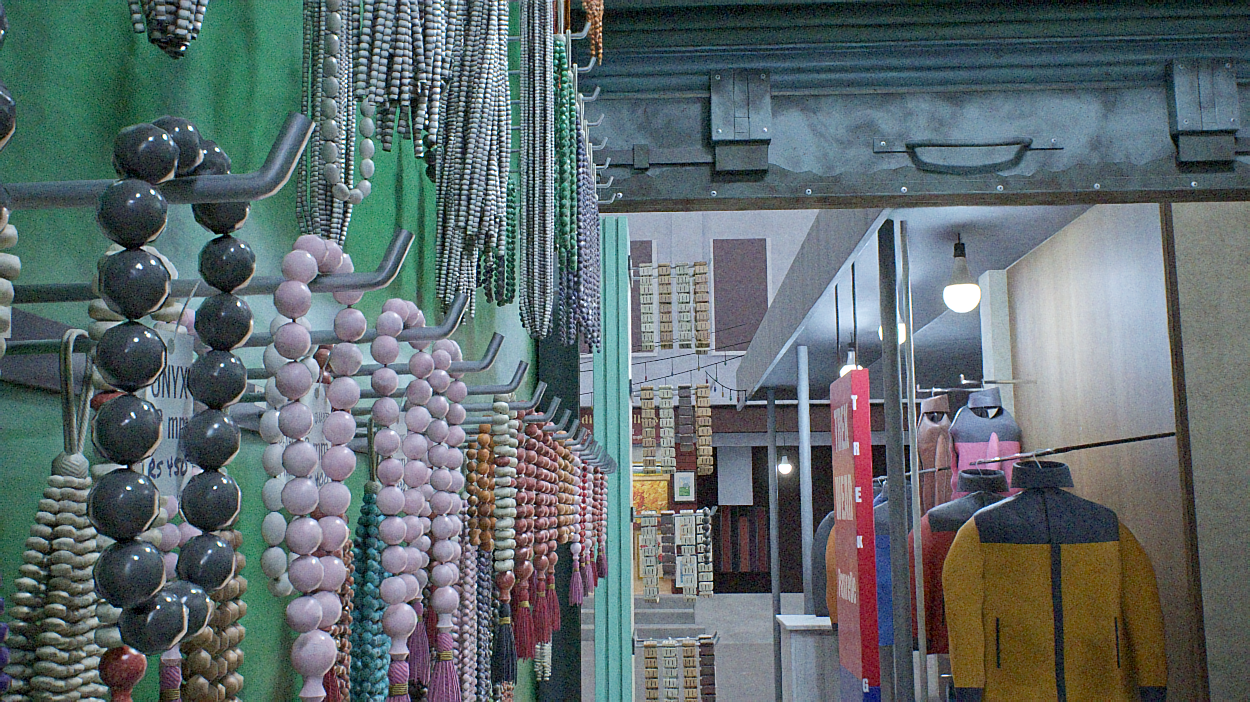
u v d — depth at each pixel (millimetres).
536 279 698
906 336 3582
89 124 403
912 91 1907
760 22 1921
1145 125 1877
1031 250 4397
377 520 618
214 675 381
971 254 4124
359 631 606
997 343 4353
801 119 1902
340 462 258
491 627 1073
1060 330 3803
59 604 309
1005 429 3929
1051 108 1888
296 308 237
